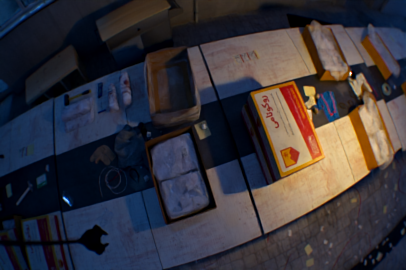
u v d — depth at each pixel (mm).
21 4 1809
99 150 1785
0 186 1633
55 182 1688
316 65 2044
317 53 1978
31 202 1612
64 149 1788
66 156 1768
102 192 1680
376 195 2469
